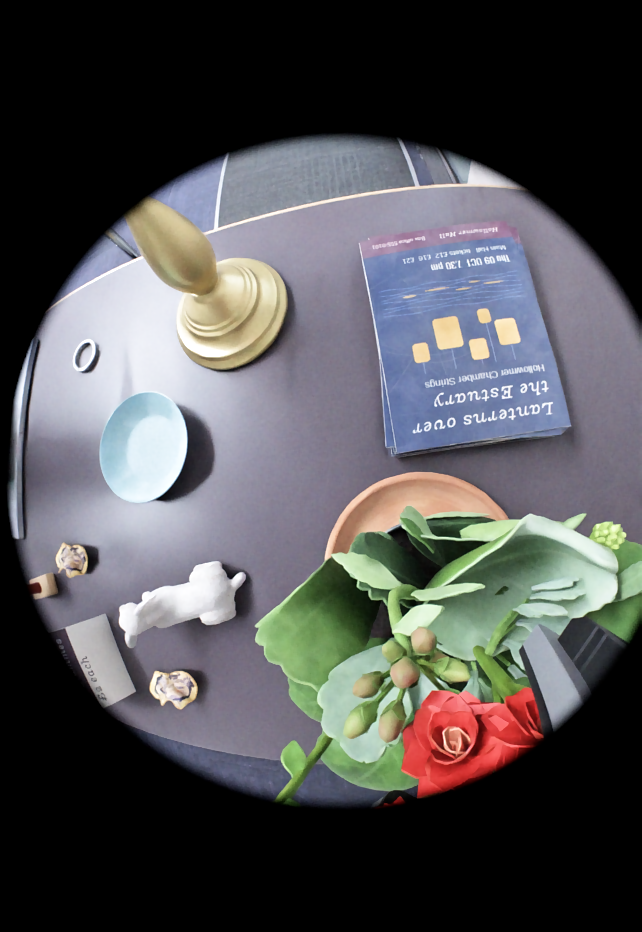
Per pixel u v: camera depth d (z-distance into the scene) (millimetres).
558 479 248
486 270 243
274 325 288
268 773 1133
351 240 295
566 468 248
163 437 305
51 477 334
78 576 316
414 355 247
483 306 241
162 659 291
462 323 243
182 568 295
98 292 348
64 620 317
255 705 272
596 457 244
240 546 287
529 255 266
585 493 243
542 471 251
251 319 279
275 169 1370
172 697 270
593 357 250
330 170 1316
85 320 347
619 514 236
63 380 344
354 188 1284
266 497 287
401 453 249
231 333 278
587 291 254
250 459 292
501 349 236
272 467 288
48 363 354
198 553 293
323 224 302
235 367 299
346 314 289
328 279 295
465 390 238
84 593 313
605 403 245
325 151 1335
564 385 253
